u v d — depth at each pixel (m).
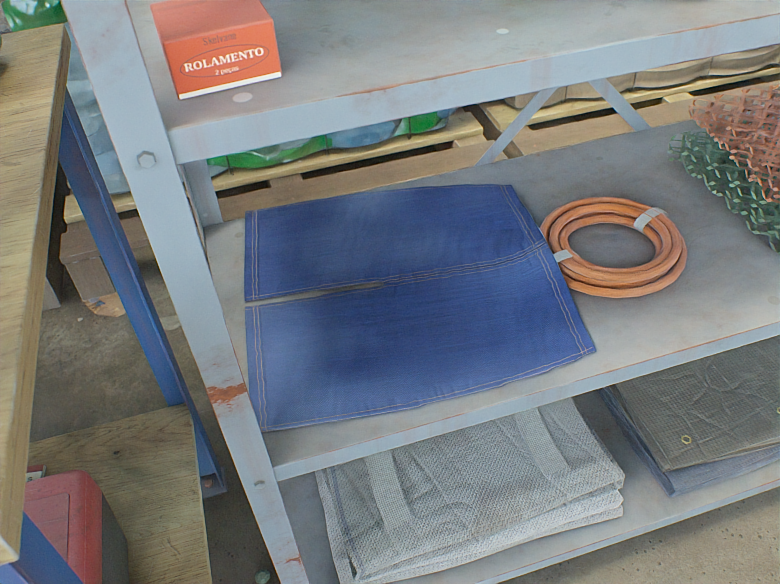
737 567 1.129
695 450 1.068
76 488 0.848
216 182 1.776
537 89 0.486
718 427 1.095
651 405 1.133
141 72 0.396
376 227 0.938
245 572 1.173
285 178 1.807
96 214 0.896
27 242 0.468
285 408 0.727
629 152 1.040
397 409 0.718
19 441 0.363
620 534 1.039
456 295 0.835
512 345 0.772
